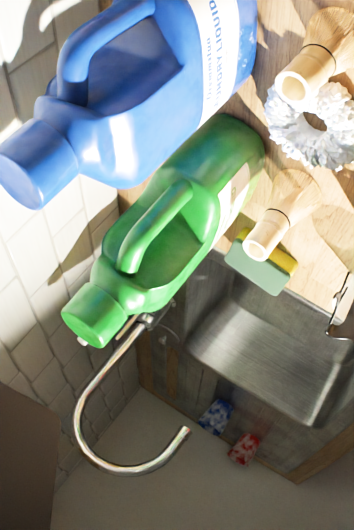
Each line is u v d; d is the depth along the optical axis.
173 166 0.531
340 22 0.406
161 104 0.388
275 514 1.445
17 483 0.091
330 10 0.401
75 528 1.419
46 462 0.100
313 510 1.447
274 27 0.455
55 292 0.854
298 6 0.420
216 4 0.390
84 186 0.764
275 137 0.526
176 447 0.865
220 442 1.582
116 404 1.538
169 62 0.389
